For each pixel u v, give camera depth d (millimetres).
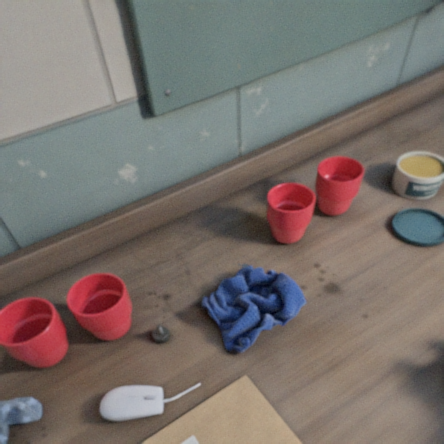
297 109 832
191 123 710
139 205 731
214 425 526
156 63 589
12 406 513
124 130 649
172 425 529
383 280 675
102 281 600
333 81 840
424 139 924
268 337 614
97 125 619
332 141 914
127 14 551
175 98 640
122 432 533
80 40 539
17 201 625
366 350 593
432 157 805
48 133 588
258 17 635
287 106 811
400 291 659
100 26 542
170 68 605
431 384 557
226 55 643
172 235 767
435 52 970
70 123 596
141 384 574
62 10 511
